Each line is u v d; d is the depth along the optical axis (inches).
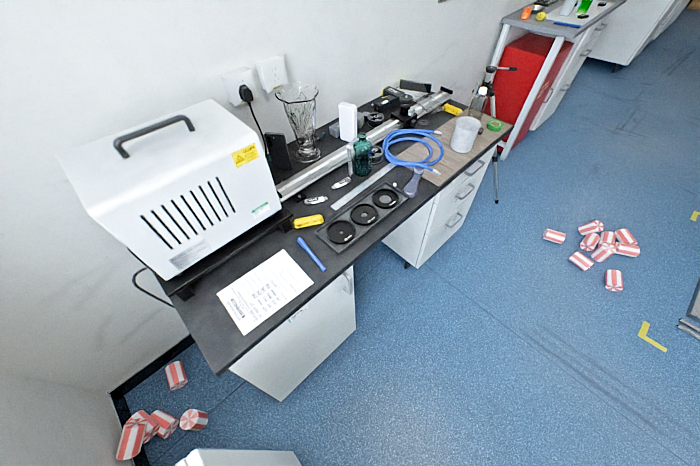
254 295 29.61
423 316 60.26
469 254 69.75
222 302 29.20
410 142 45.82
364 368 54.09
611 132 100.43
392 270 67.27
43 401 37.69
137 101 29.51
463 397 50.91
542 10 70.59
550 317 59.76
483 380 52.56
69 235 32.09
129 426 42.17
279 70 36.68
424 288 64.28
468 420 48.81
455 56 66.47
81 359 42.10
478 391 51.47
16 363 36.27
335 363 54.70
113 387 49.54
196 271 28.79
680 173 86.66
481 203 80.26
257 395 51.50
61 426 37.47
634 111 108.32
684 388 51.88
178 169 22.43
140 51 27.60
